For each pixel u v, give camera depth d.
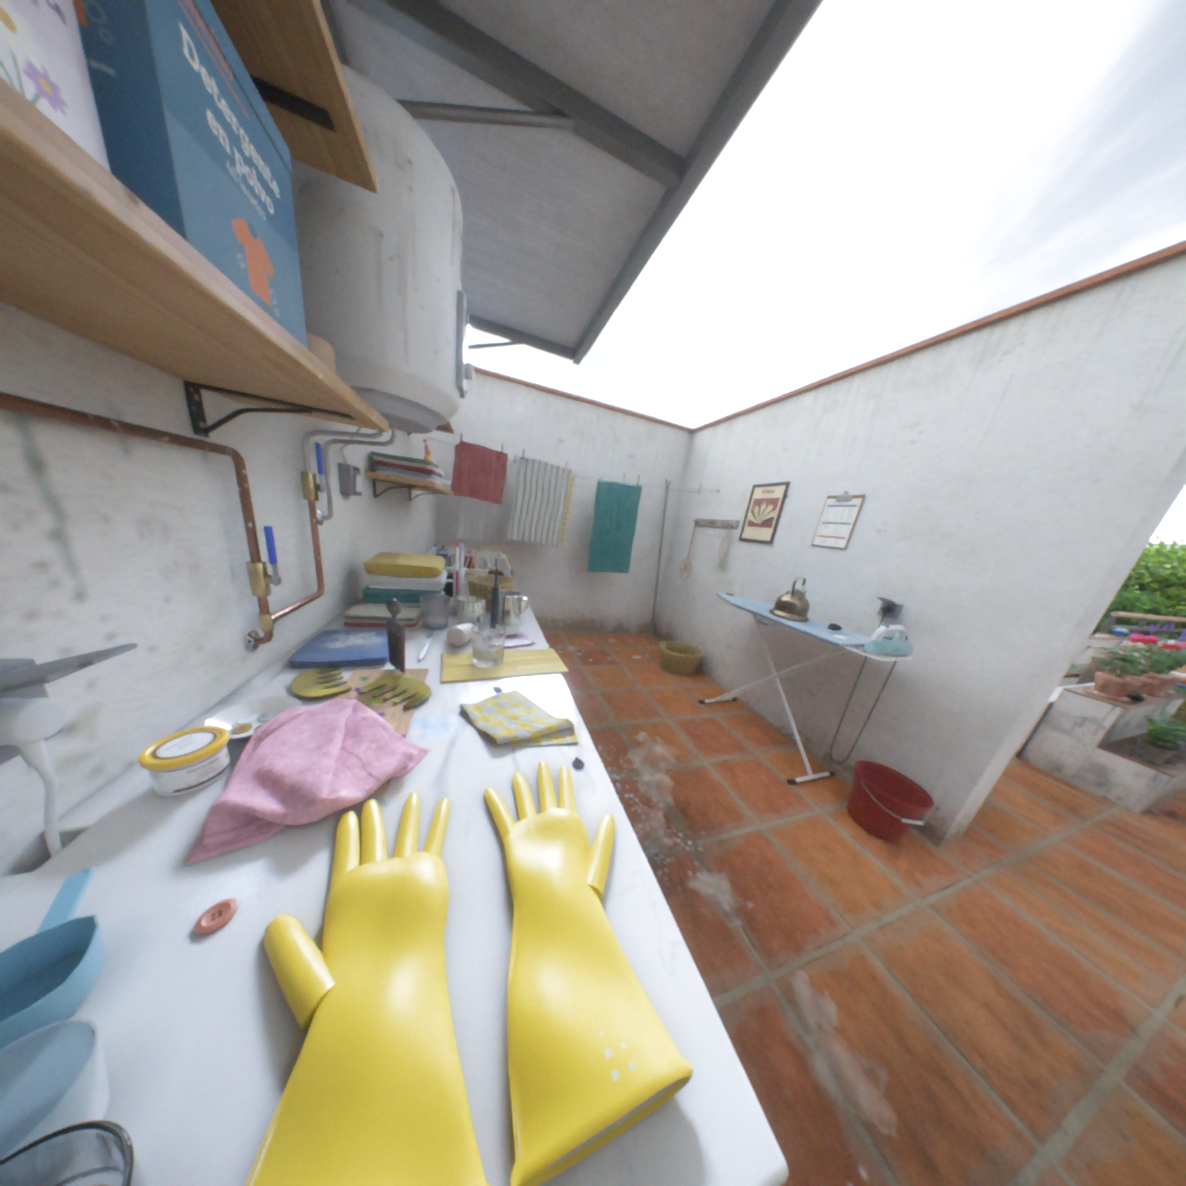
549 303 1.613
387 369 0.640
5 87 0.126
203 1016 0.227
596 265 1.334
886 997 0.955
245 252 0.339
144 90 0.244
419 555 1.189
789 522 2.289
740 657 2.674
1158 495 1.052
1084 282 1.167
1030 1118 0.775
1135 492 1.076
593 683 2.579
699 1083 0.228
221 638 0.541
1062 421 1.217
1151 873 1.521
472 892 0.322
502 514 2.744
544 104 0.797
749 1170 0.199
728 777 1.758
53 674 0.248
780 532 2.356
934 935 1.135
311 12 0.335
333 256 0.566
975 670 1.407
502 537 2.795
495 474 2.363
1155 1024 0.981
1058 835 1.677
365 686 0.619
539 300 1.601
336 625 0.898
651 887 0.349
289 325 0.419
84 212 0.162
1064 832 1.704
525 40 0.728
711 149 0.833
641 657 3.241
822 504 2.070
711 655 3.008
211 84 0.291
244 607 0.591
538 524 2.574
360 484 1.013
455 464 2.261
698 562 3.238
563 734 0.575
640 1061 0.217
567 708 0.658
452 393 0.762
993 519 1.373
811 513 2.138
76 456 0.341
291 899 0.297
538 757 0.514
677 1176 0.194
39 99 0.187
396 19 0.690
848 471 1.929
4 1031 0.195
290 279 0.418
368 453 1.183
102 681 0.372
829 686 1.989
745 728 2.249
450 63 0.784
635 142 0.866
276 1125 0.186
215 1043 0.217
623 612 3.840
